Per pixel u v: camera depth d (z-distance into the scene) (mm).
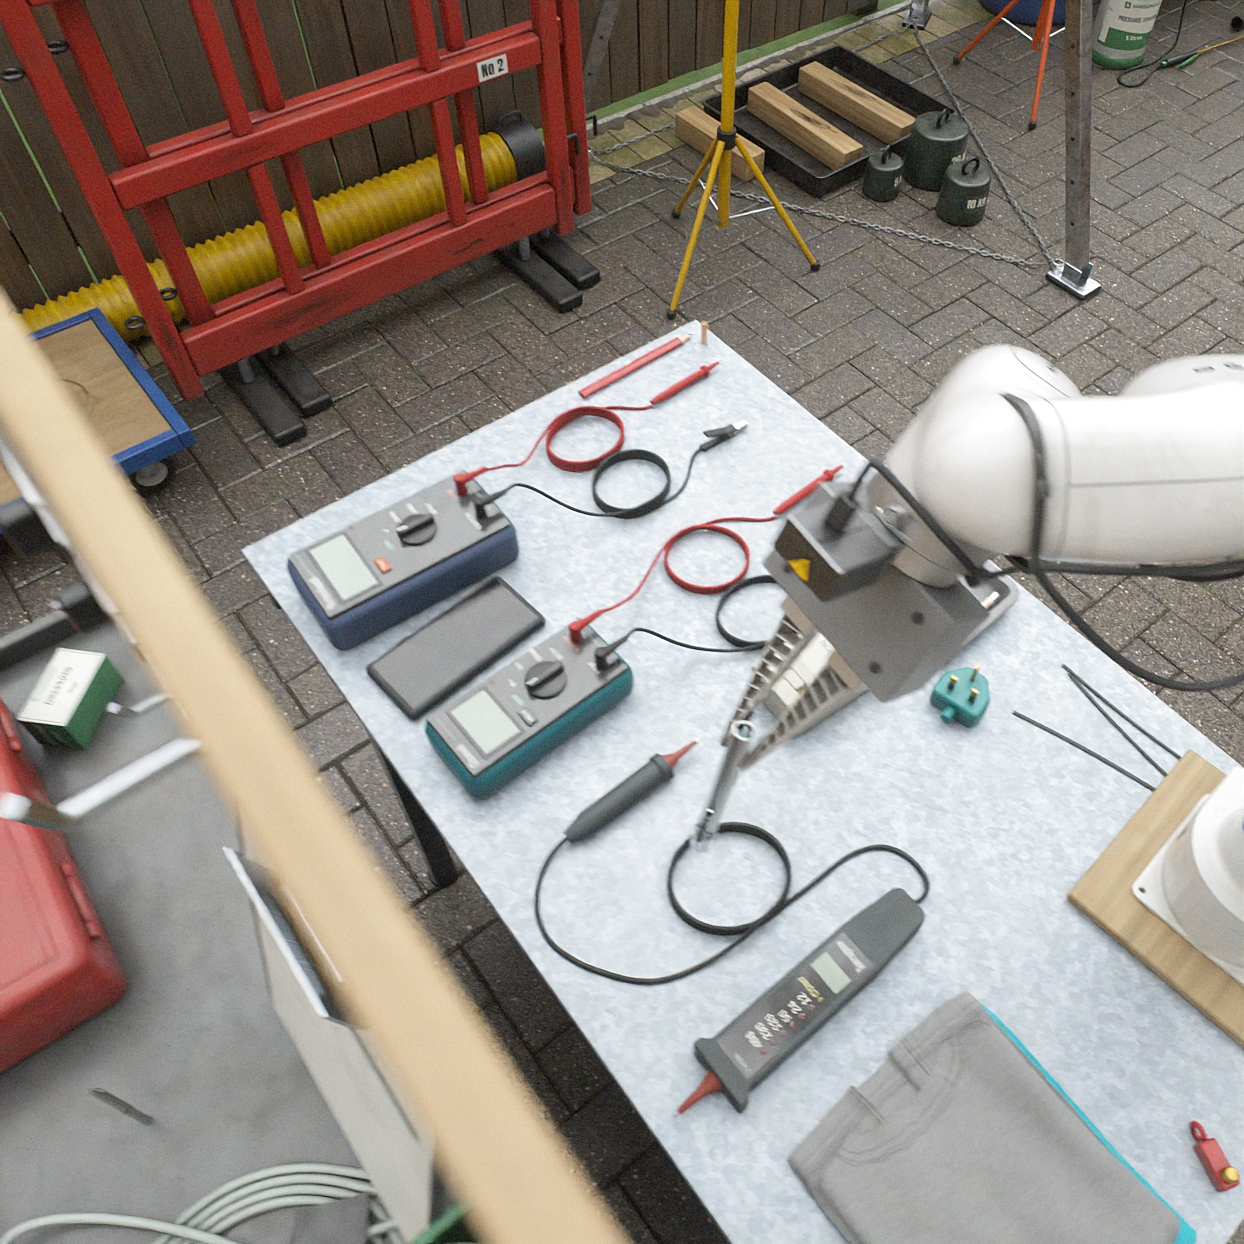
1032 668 1046
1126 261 2794
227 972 788
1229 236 2877
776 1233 749
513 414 1240
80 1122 725
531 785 953
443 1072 134
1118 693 1032
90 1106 731
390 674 1004
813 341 2564
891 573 577
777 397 1272
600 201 2885
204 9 1833
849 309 2637
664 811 942
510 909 884
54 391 207
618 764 969
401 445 2307
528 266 2644
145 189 1952
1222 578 552
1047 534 486
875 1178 757
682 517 1152
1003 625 1077
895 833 936
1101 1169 749
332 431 2325
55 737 882
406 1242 681
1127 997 856
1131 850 921
